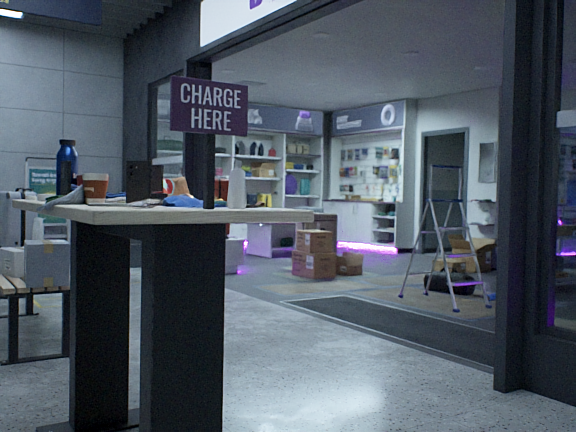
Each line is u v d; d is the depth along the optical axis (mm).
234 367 3286
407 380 3115
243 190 1597
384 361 3465
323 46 6616
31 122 8045
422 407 2720
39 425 2425
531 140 2962
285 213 1605
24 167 8015
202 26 5970
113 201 1824
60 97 8242
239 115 1564
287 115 11120
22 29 7944
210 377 1673
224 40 5551
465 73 7903
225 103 1540
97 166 8556
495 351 2978
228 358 3463
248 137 11151
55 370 3167
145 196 1743
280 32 5187
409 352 3676
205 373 1664
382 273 7406
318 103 10748
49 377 3047
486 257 7756
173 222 1428
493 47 6512
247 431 2406
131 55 8389
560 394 2826
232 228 10530
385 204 10572
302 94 9815
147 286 1603
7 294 3240
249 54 7066
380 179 10845
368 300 5475
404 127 9936
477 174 9007
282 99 10375
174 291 1604
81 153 8425
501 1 4986
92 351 2352
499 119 8702
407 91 9341
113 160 8681
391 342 3918
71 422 2362
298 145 11332
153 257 1569
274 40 6399
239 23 5293
